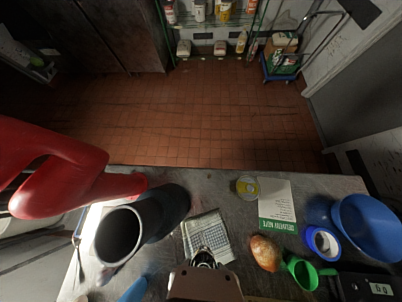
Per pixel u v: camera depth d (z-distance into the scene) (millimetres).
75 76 2175
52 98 1981
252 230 408
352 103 1182
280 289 349
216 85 1901
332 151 1272
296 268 363
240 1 1580
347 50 1162
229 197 452
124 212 226
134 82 2029
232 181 474
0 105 1981
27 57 1649
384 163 894
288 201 435
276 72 1685
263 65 1809
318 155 1377
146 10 1287
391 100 928
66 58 1745
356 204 403
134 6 1165
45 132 191
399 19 885
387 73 954
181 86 1932
